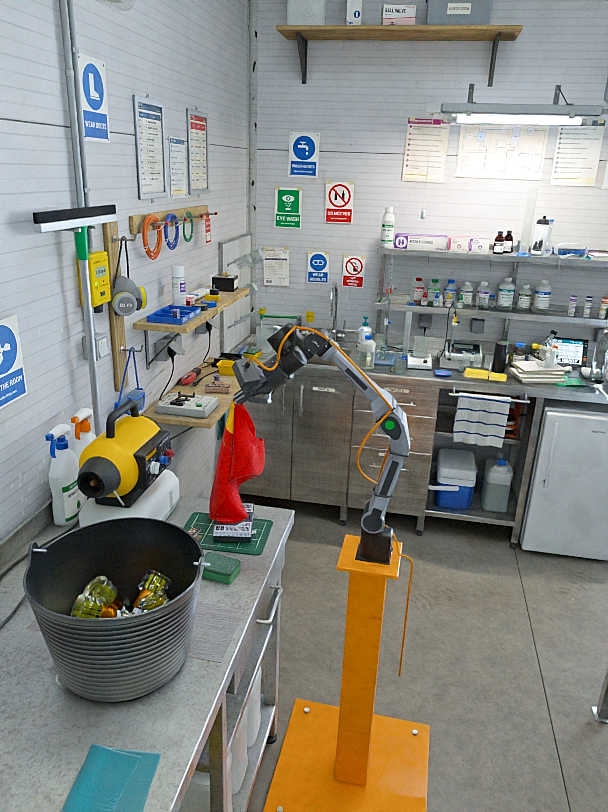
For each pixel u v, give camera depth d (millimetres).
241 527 1702
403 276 3440
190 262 2693
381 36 2975
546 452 3012
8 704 1170
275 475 3391
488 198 3223
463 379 3037
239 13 2992
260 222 3488
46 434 1750
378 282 3478
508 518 3272
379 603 1733
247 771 1845
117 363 2088
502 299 3263
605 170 3074
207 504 1880
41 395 1707
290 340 1552
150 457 1597
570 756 2128
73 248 1789
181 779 1040
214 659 1292
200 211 2704
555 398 2950
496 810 1938
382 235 3176
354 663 1823
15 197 1517
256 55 3198
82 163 1752
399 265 3424
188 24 2420
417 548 3268
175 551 1347
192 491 3022
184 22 2382
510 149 3121
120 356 2102
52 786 1020
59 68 1638
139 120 2095
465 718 2261
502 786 2015
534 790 2006
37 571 1229
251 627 1442
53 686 1213
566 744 2172
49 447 1771
